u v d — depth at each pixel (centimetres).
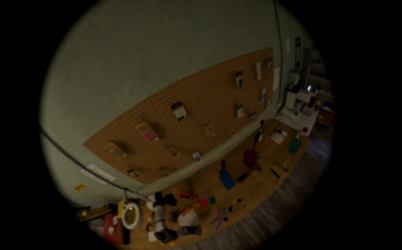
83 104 34.5
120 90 40.8
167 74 46.4
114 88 39.1
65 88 26.5
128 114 44.9
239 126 86.0
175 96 50.5
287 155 67.4
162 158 67.5
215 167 97.3
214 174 91.1
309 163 85.5
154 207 48.8
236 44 50.8
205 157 92.0
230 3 35.0
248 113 82.9
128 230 56.8
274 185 55.4
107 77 35.4
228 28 43.8
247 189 65.1
